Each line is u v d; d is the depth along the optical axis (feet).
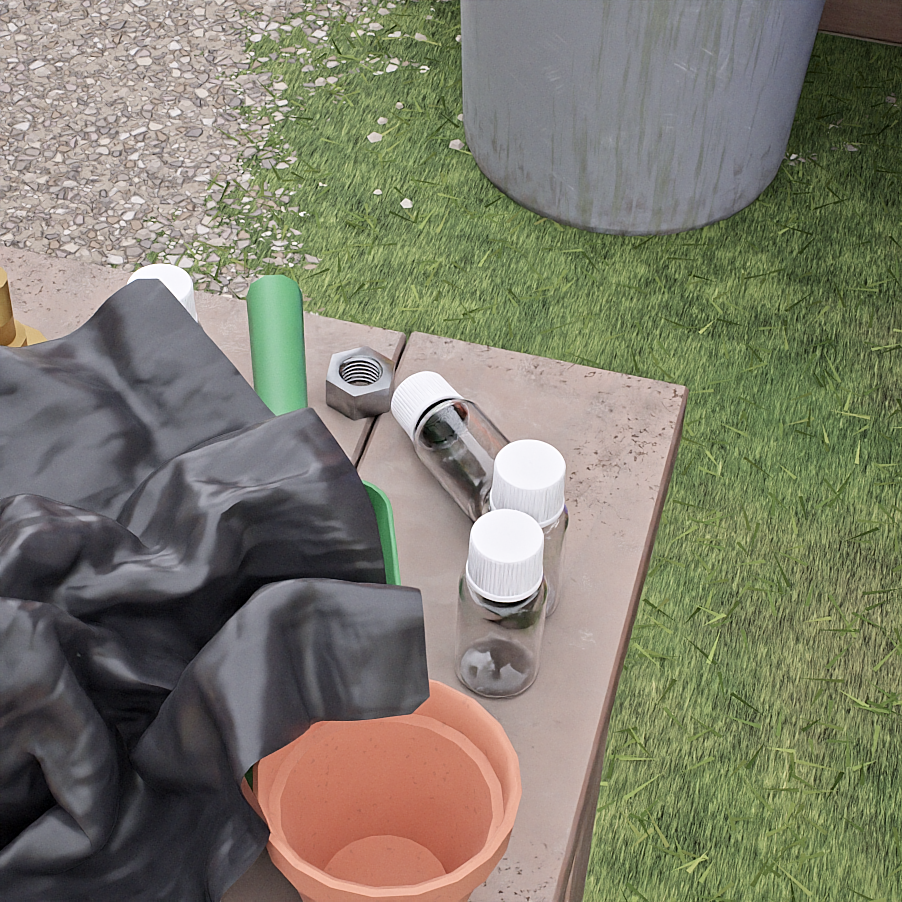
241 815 2.389
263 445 2.645
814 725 6.308
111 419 2.746
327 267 7.692
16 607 2.373
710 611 6.601
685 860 5.958
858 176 8.170
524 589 2.664
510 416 3.191
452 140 8.249
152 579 2.502
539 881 2.618
